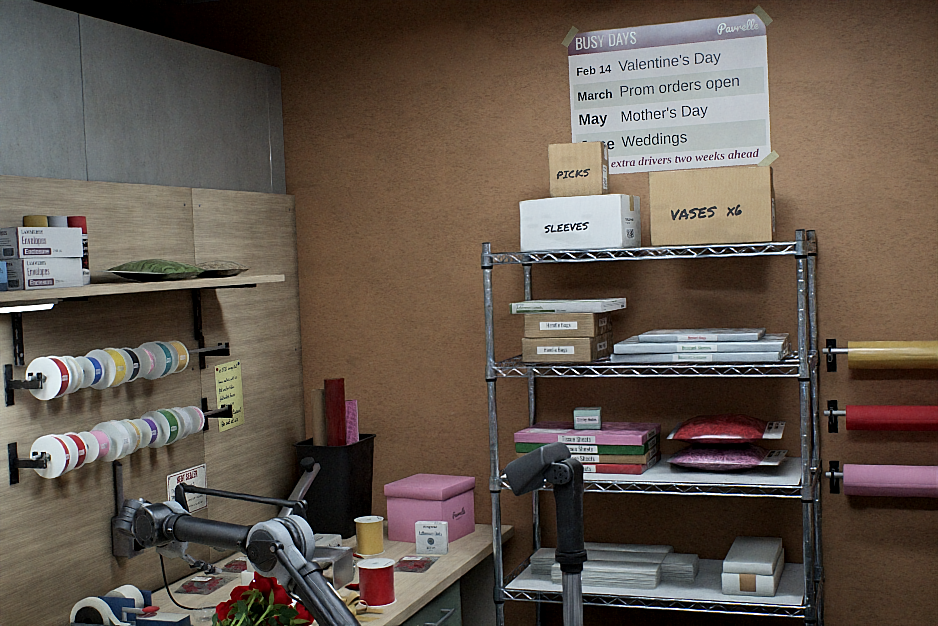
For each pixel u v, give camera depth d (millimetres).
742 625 3708
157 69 3421
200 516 3519
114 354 2975
